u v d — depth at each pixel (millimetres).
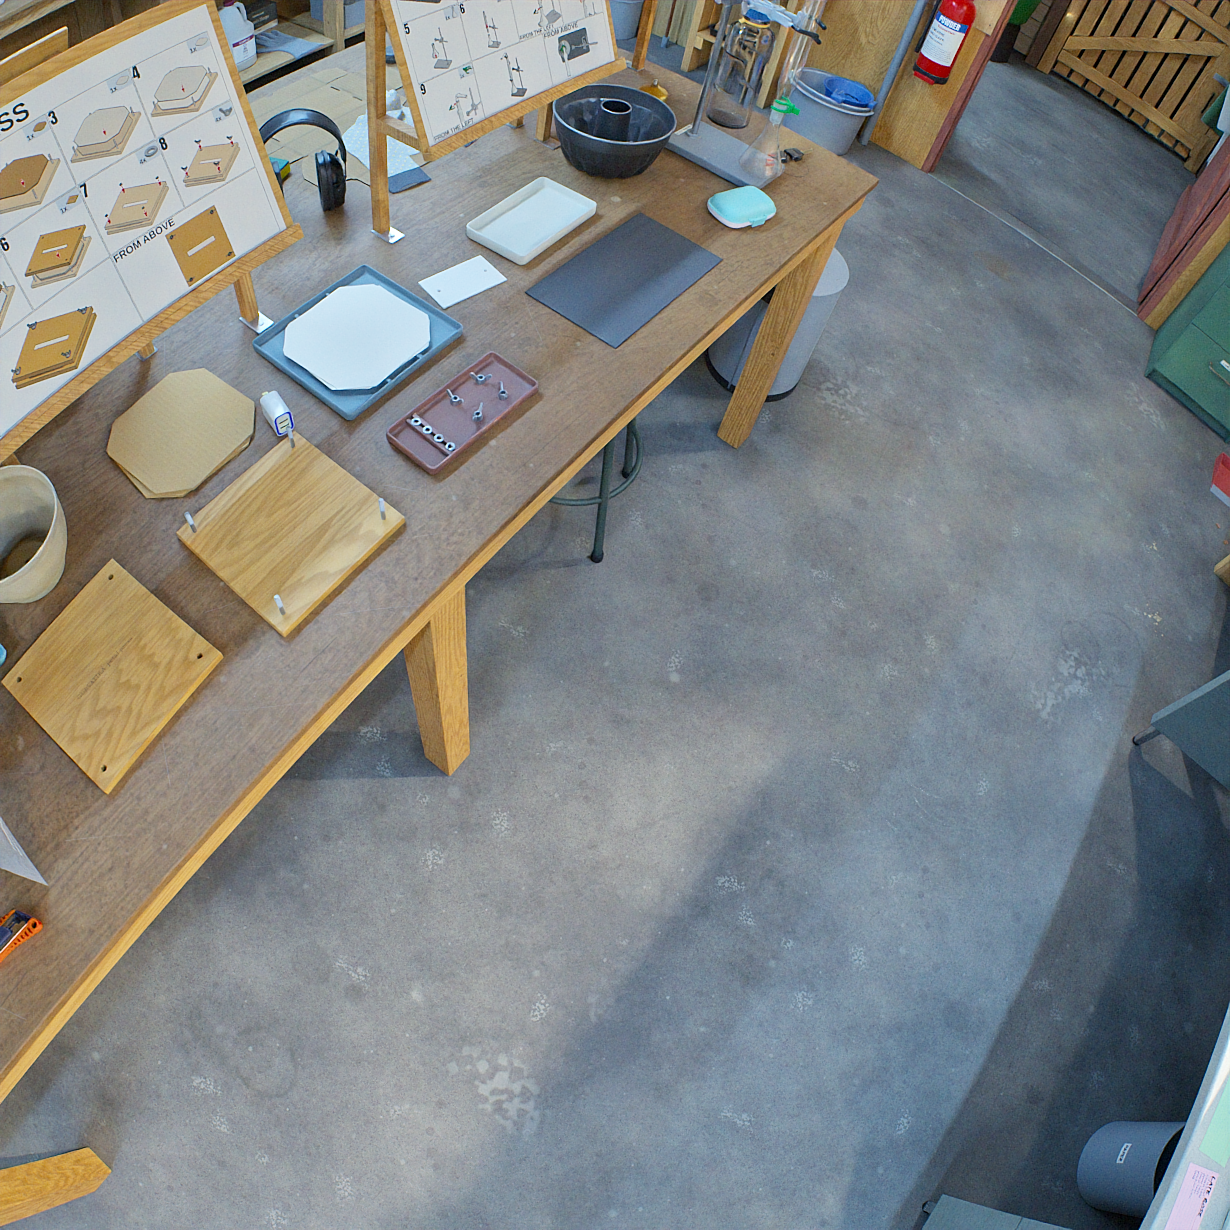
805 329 2098
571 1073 1454
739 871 1709
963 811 1861
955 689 2015
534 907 1600
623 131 1303
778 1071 1516
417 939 1526
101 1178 1120
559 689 1833
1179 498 2559
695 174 1401
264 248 841
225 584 877
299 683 842
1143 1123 1422
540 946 1565
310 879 1538
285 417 963
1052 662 2113
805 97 2961
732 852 1726
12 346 648
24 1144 1125
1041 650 2124
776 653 1972
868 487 2273
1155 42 3774
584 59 1128
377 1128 1332
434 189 1261
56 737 744
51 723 749
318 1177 1260
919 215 3041
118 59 603
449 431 1024
